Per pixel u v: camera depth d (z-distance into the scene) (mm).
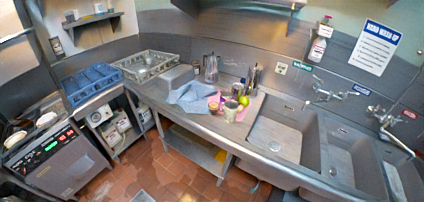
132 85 1029
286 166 490
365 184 434
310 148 666
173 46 1372
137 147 1526
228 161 802
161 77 929
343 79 629
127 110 1782
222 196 1111
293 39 748
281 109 938
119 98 1772
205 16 1025
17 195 605
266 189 1131
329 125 744
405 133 407
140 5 1346
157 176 1260
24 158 477
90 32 1120
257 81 770
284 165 495
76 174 859
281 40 801
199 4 988
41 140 580
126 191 1099
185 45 1275
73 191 850
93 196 998
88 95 879
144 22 1466
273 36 819
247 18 853
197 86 1004
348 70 604
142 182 1193
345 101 673
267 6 730
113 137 1276
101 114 962
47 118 675
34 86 775
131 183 1171
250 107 824
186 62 1390
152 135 1684
